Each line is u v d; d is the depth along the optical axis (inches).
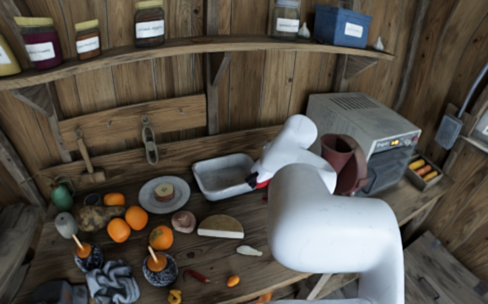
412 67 45.86
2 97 21.74
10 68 16.19
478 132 34.05
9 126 23.75
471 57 32.44
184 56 30.05
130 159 32.31
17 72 16.84
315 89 41.37
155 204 31.51
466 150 36.74
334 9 25.01
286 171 12.63
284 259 8.53
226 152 38.22
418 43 42.07
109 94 28.68
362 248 7.87
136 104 28.43
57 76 16.98
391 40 40.89
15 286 29.83
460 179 38.82
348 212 8.40
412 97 48.52
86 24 17.05
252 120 40.27
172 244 26.84
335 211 8.44
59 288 16.99
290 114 42.54
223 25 29.42
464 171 37.72
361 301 7.45
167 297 21.29
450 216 41.77
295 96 40.67
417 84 46.04
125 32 24.95
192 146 35.20
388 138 27.82
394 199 34.38
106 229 27.30
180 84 32.14
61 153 27.47
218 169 38.08
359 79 43.86
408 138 30.24
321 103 35.08
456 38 33.87
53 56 17.38
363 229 7.99
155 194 31.93
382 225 8.01
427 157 47.41
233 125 39.43
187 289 22.37
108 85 27.93
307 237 8.08
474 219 36.34
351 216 8.27
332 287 46.93
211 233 27.96
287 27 24.97
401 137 29.13
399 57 44.51
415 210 32.23
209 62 29.49
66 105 26.47
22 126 24.57
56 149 28.96
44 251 22.46
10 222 24.80
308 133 19.51
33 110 24.31
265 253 26.72
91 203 28.54
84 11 20.94
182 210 31.35
